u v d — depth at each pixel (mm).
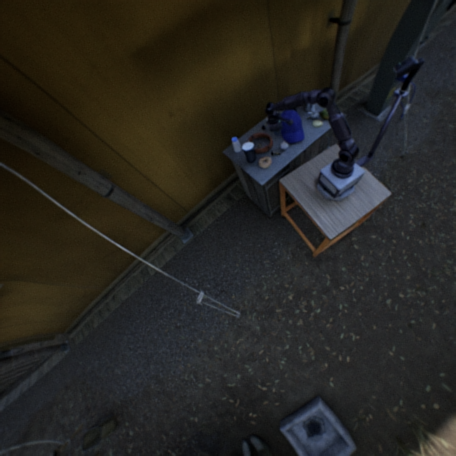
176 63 903
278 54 1217
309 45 1288
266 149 1155
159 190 1551
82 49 604
